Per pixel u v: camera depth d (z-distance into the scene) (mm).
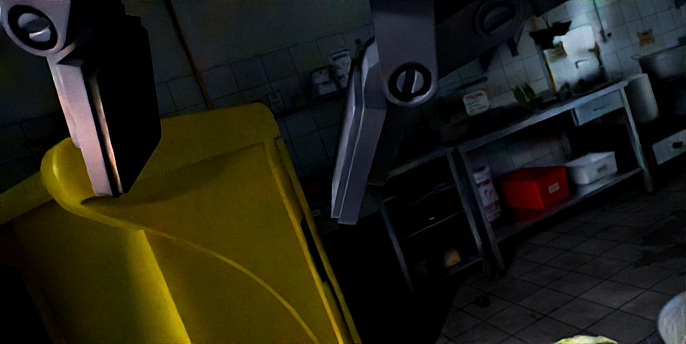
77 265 1166
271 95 2539
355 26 2843
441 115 3026
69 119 102
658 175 2849
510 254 2674
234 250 1097
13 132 2235
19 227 1289
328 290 1350
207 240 1035
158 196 956
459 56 90
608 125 3137
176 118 1042
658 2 3733
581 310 1837
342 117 121
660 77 3216
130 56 103
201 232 1027
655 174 2853
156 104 124
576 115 2603
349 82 113
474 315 2108
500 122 2627
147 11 2456
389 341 2152
